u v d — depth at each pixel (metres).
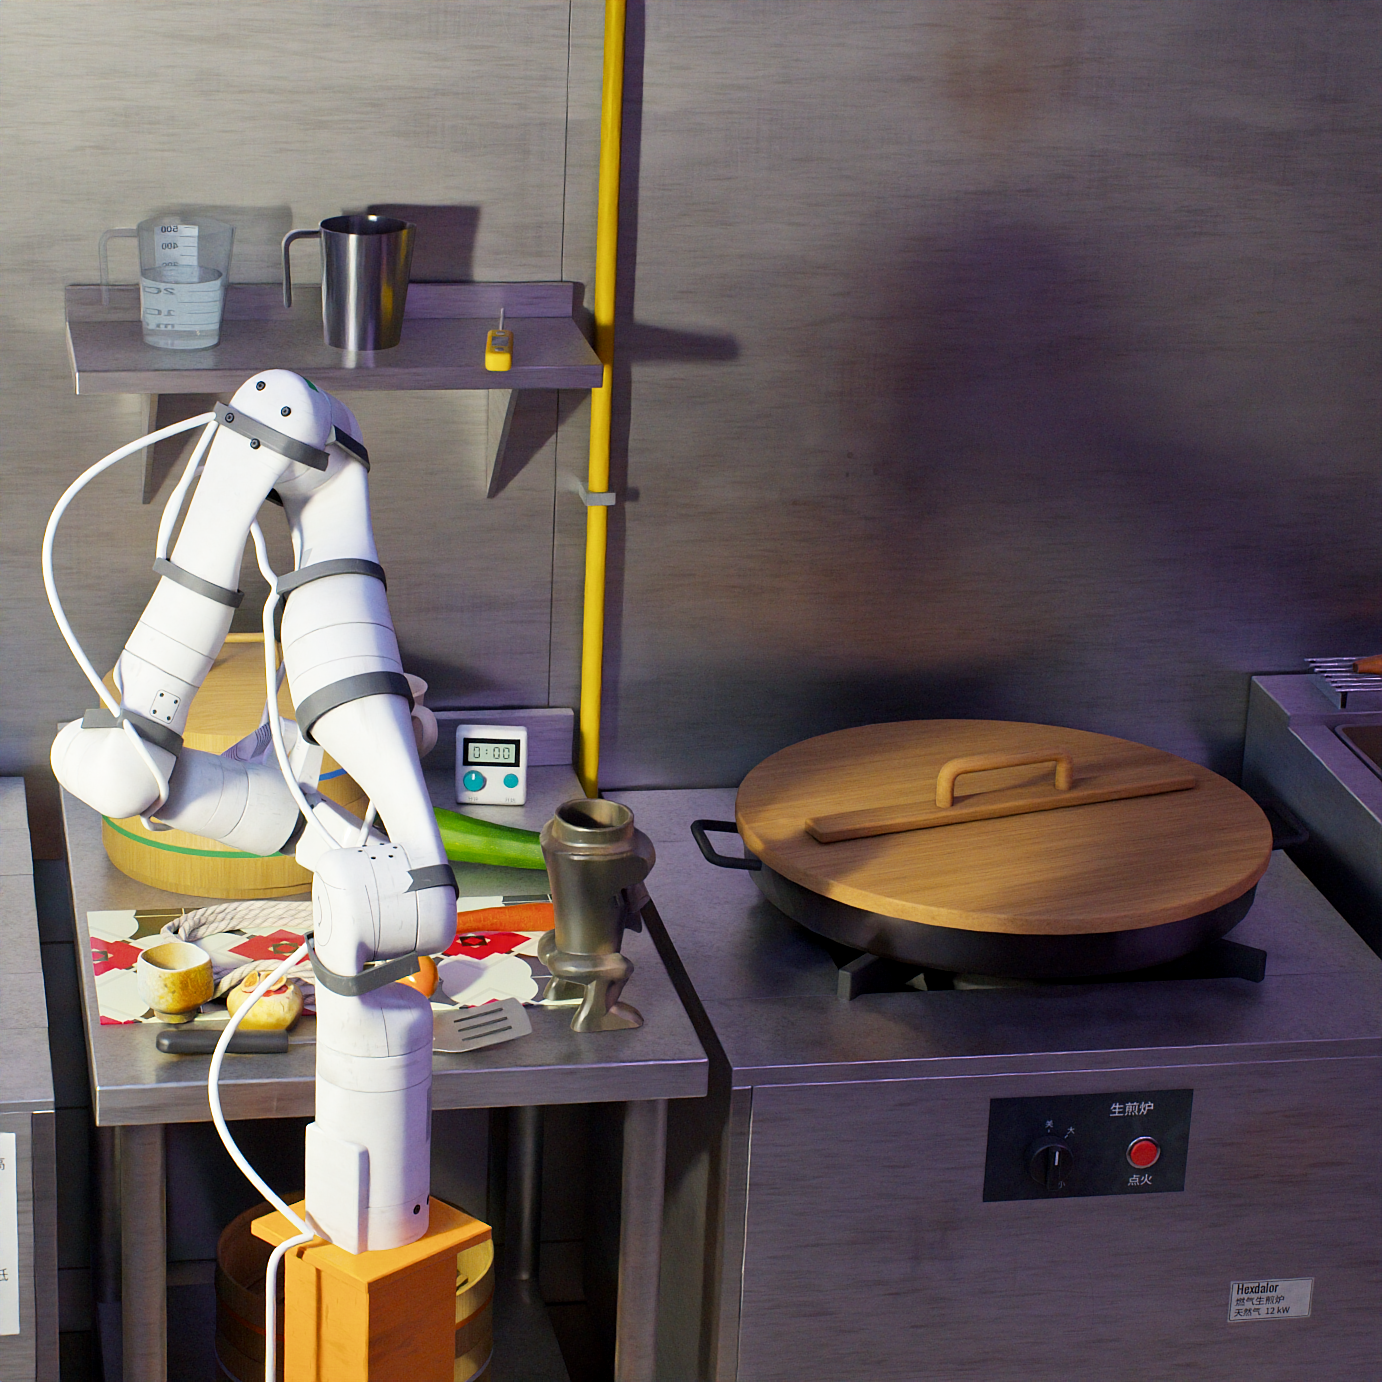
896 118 3.970
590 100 3.901
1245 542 4.214
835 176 3.979
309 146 3.862
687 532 4.085
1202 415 4.151
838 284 4.020
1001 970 3.651
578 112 3.903
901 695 4.199
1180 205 4.063
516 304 3.941
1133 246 4.069
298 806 3.224
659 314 3.994
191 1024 3.466
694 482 4.066
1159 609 4.222
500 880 3.813
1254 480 4.190
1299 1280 3.717
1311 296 4.127
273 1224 3.082
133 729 3.090
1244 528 4.208
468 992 3.550
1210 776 3.989
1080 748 4.051
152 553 3.979
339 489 3.150
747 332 4.020
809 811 3.848
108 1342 4.101
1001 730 4.094
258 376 3.125
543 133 3.904
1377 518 4.234
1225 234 4.084
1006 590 4.179
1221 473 4.180
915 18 3.936
